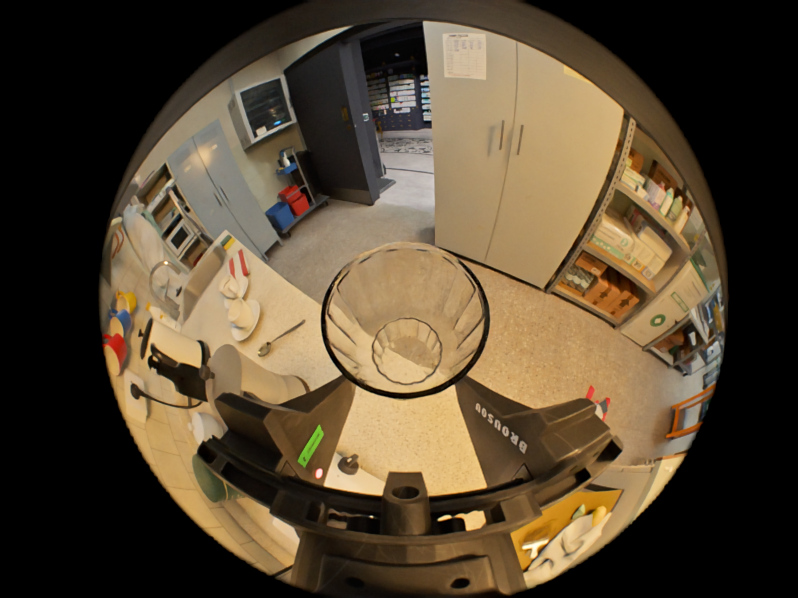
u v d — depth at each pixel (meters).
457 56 0.375
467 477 0.190
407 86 3.965
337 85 0.942
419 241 1.762
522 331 1.207
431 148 3.592
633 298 0.811
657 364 0.729
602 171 0.475
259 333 0.346
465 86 0.522
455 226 1.340
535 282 1.304
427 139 4.225
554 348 1.104
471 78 0.469
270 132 1.121
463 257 1.613
